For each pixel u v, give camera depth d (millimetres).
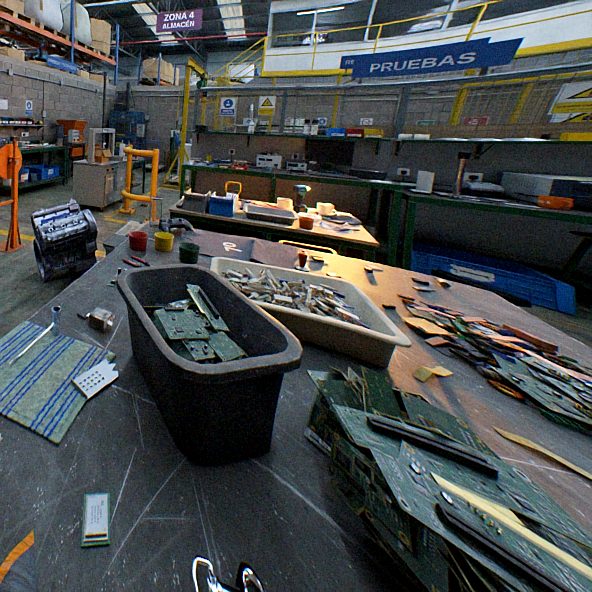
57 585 498
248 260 1400
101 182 5094
